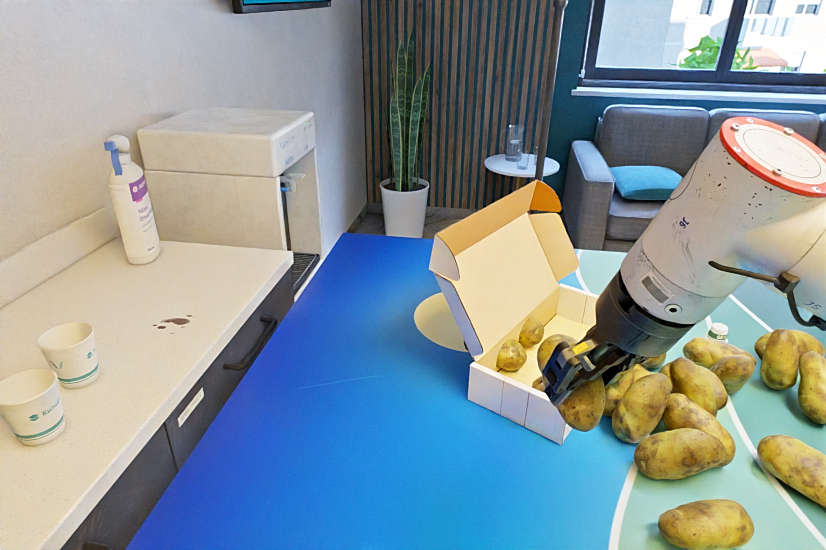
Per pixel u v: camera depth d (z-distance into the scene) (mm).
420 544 603
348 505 648
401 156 3234
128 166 1096
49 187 1117
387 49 3388
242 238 1382
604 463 709
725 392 766
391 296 1094
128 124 1337
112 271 1137
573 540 609
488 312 843
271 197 1314
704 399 730
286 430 758
